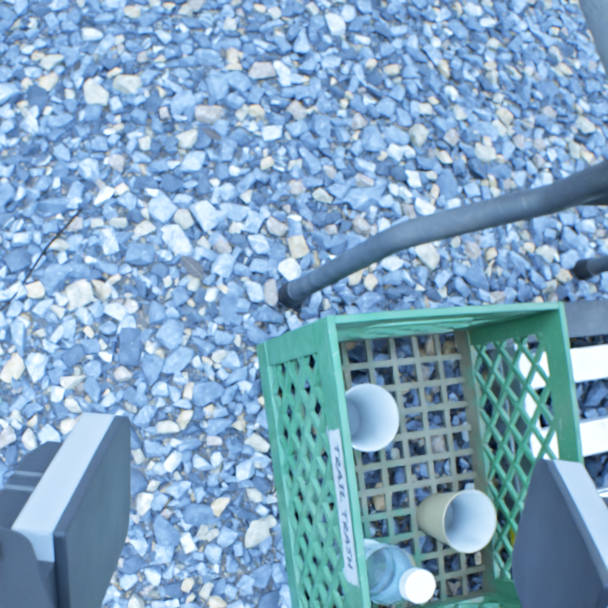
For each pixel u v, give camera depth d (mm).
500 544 1030
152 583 971
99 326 934
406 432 1027
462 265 1052
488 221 613
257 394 988
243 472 983
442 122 1030
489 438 1021
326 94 994
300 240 989
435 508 977
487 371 1057
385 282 1025
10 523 102
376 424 965
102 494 112
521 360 982
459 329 995
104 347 947
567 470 117
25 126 899
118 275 941
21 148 906
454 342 1059
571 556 103
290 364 879
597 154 1107
